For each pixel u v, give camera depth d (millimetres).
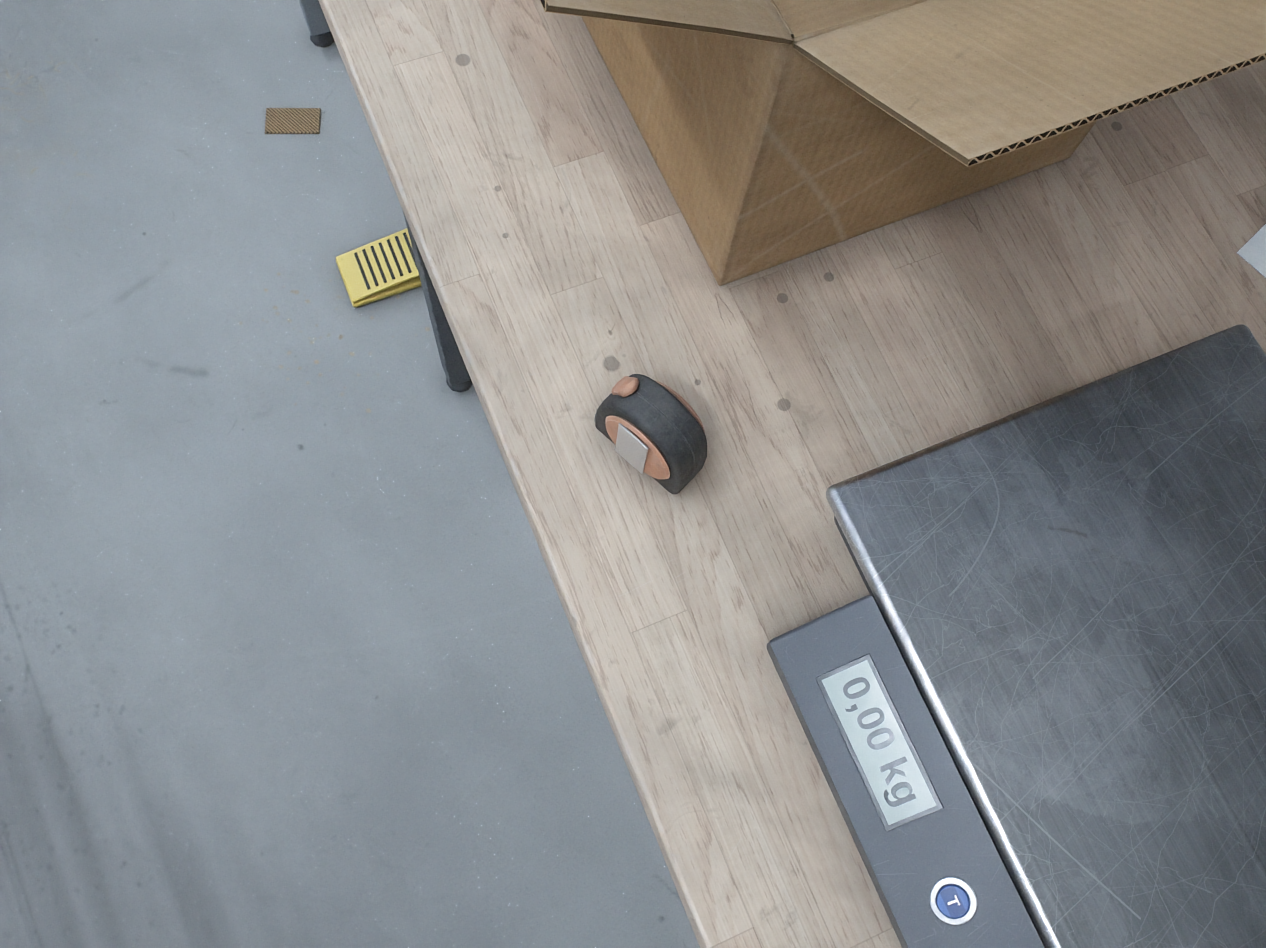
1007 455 675
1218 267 798
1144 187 816
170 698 1505
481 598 1583
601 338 741
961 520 658
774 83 559
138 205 1748
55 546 1561
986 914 600
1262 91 854
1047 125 440
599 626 677
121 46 1843
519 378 727
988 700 624
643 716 661
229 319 1696
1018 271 784
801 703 648
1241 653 644
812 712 645
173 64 1839
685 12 484
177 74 1834
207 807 1463
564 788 1506
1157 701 631
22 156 1761
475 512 1625
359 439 1648
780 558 700
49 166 1759
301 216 1764
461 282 747
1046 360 762
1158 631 645
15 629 1520
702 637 680
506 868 1467
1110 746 620
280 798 1474
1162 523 668
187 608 1547
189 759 1481
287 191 1777
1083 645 639
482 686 1543
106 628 1530
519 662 1557
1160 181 819
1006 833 601
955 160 734
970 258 784
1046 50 488
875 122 636
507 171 779
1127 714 627
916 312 766
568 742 1526
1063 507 666
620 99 806
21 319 1670
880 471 665
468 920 1442
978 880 603
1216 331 780
